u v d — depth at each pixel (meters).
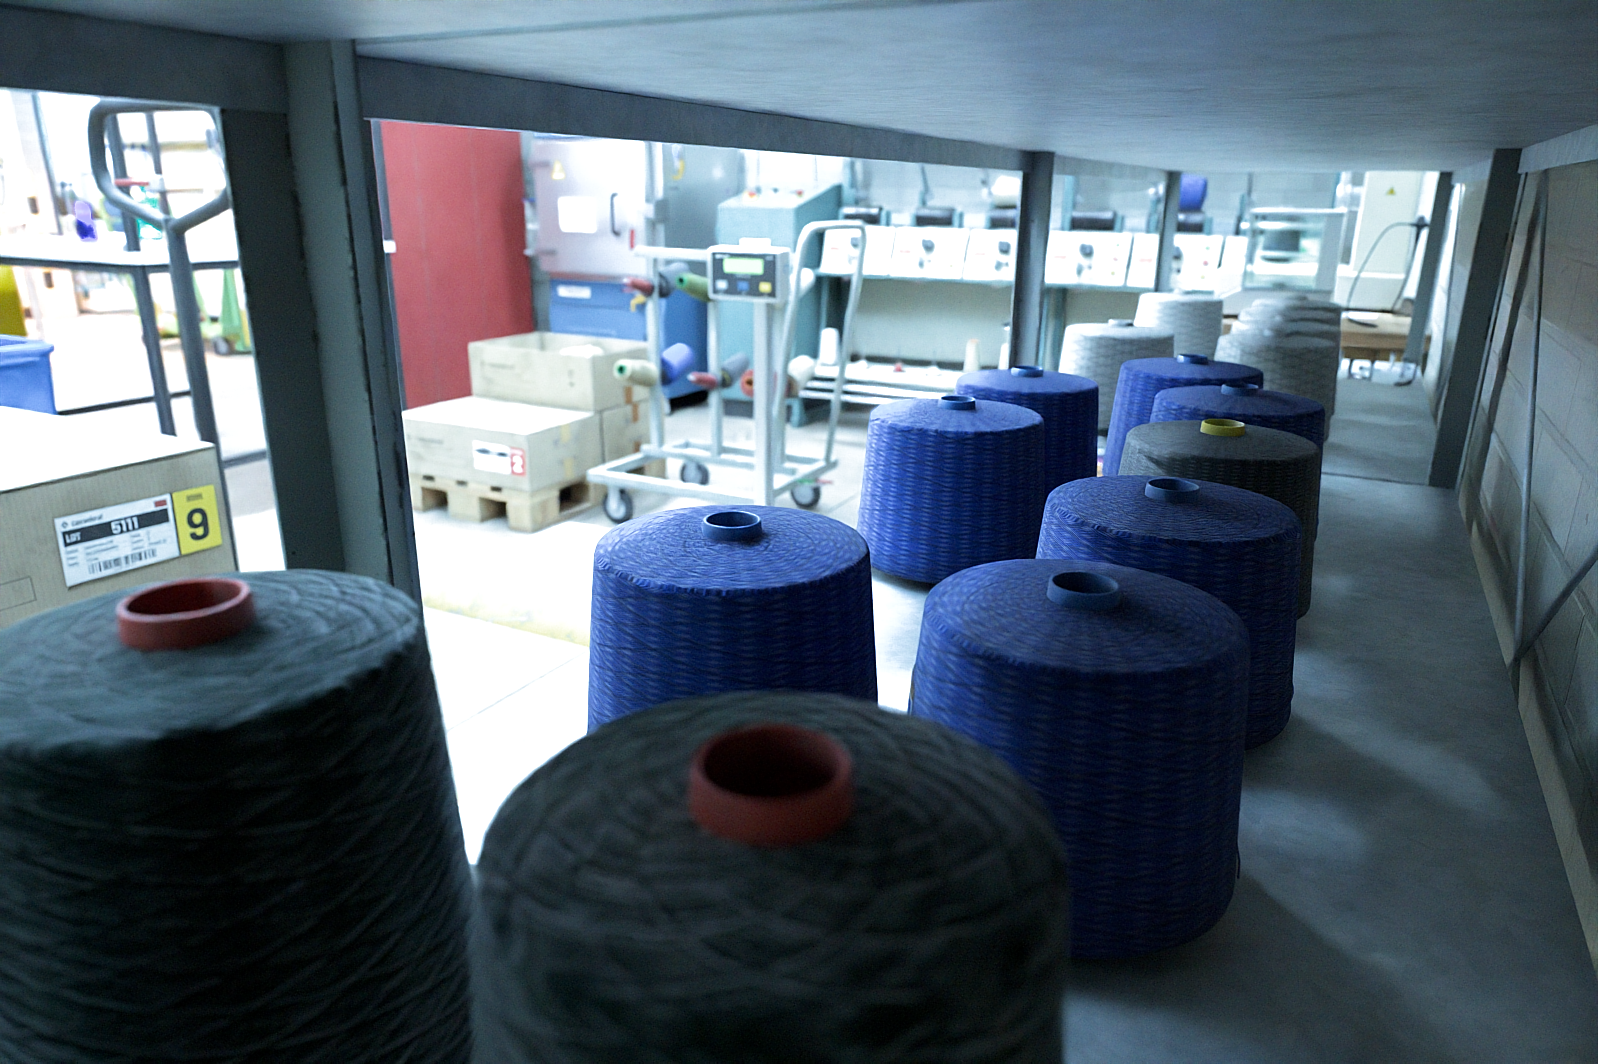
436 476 3.640
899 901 0.216
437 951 0.359
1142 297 2.222
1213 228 4.561
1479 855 0.599
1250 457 0.847
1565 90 0.587
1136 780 0.472
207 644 0.327
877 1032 0.188
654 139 0.705
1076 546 0.686
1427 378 2.384
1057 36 0.410
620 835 0.236
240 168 0.455
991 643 0.490
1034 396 1.122
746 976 0.197
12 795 0.279
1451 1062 0.455
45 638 0.336
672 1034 0.187
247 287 0.467
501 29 0.425
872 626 0.630
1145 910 0.489
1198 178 4.256
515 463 3.454
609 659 0.596
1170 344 1.612
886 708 0.302
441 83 0.540
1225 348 1.552
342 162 0.464
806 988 0.194
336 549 0.530
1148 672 0.464
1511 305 1.314
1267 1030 0.471
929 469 0.947
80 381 6.117
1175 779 0.476
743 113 0.798
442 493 3.786
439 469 3.618
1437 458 1.357
